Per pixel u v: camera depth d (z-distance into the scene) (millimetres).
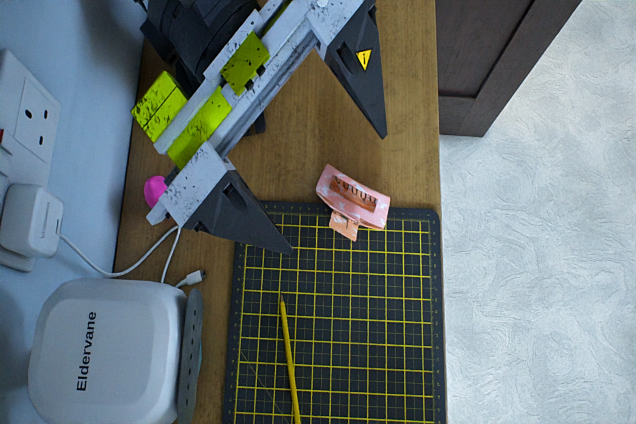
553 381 1414
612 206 1547
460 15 1080
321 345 586
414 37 695
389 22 700
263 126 646
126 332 328
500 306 1464
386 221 625
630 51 1684
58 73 471
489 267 1492
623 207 1547
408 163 648
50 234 403
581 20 1711
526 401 1399
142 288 339
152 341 327
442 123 1516
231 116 280
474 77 1296
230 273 608
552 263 1499
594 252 1509
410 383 577
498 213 1534
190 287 603
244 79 258
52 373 321
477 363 1422
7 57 383
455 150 1583
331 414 567
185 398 344
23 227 375
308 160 647
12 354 412
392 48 690
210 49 260
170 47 276
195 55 266
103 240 581
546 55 1675
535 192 1554
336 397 572
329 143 653
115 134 606
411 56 687
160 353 327
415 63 685
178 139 278
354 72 282
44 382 319
